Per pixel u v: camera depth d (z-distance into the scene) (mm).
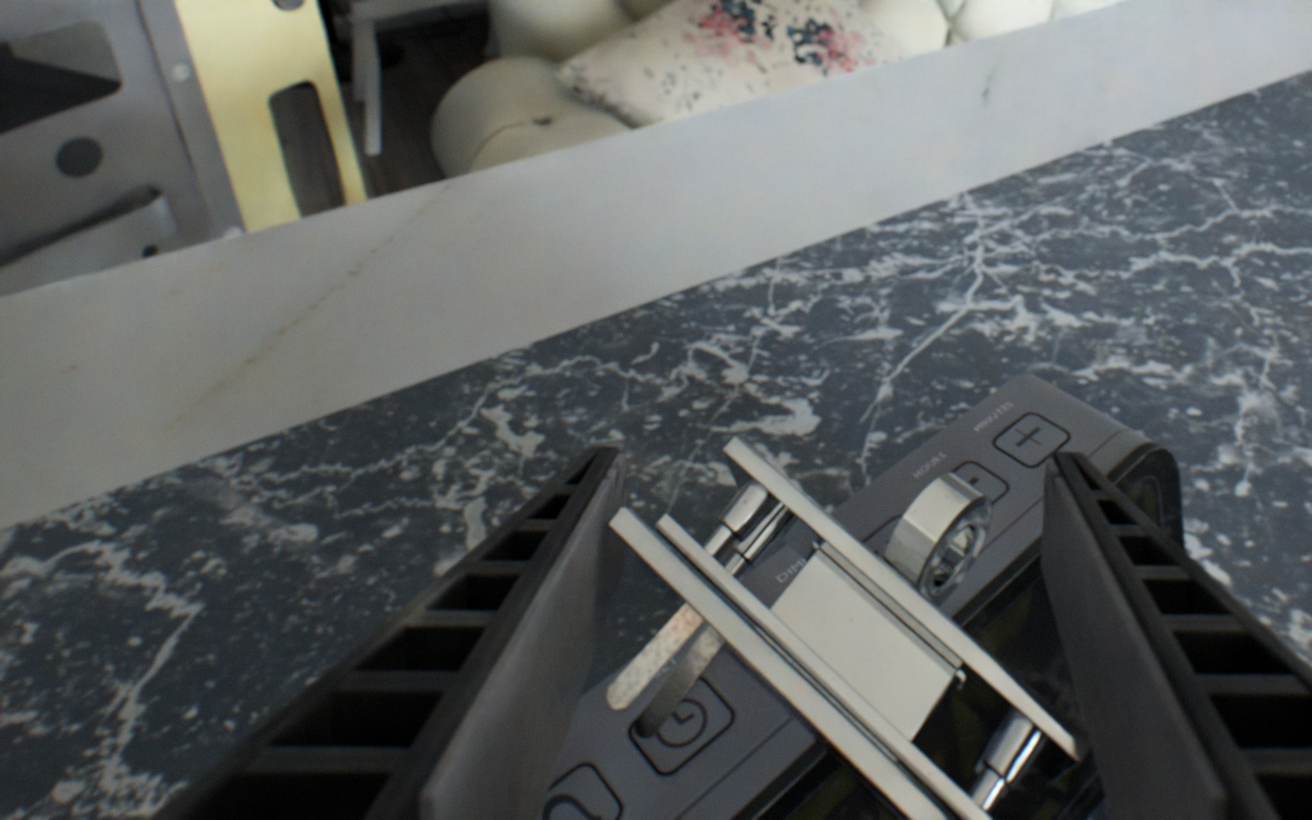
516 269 440
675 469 327
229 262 453
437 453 337
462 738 78
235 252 460
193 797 70
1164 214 463
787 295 414
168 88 941
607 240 459
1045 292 410
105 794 238
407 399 363
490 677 86
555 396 362
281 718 78
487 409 357
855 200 485
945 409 349
